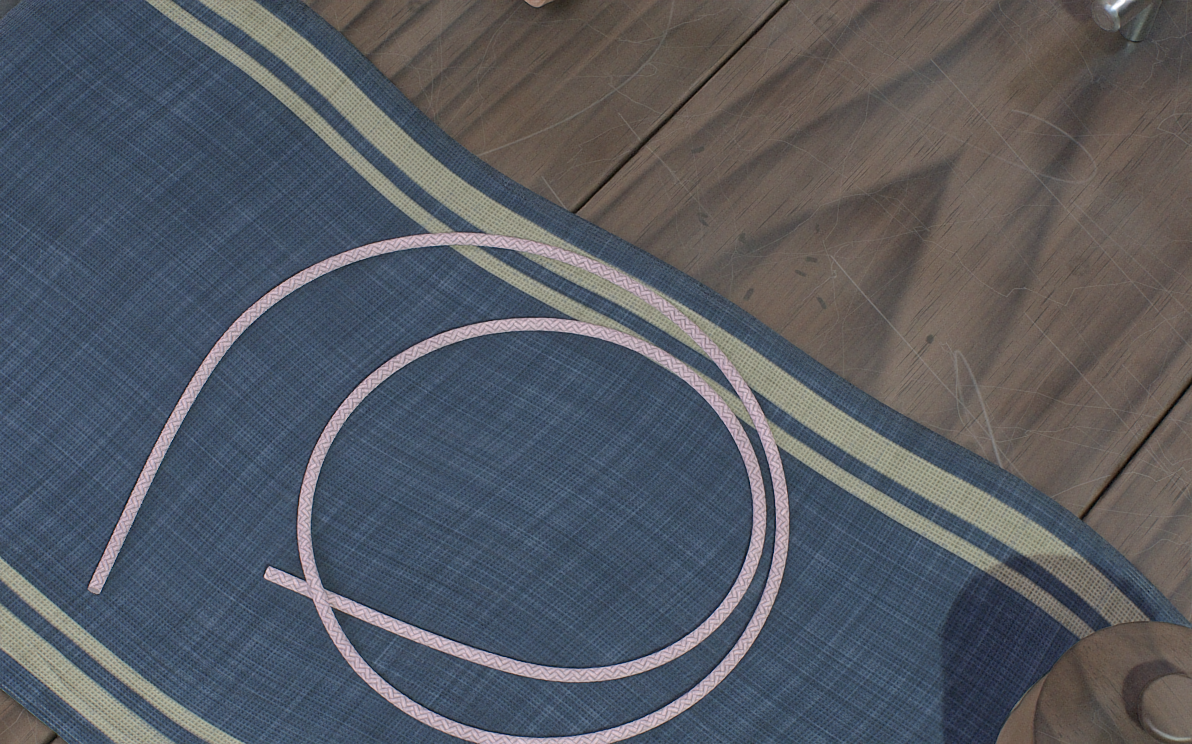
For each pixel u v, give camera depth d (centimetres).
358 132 92.5
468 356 88.9
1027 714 77.5
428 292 89.9
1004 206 93.3
